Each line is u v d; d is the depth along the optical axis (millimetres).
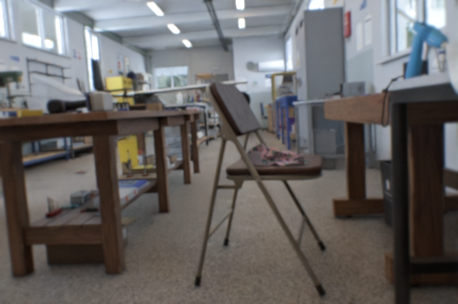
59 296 1429
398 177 1128
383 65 3422
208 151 6397
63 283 1542
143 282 1505
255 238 1938
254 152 1410
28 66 6341
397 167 1127
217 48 13649
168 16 8994
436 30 917
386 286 1351
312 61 4749
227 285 1435
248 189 3143
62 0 7253
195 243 1919
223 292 1381
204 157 5576
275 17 10001
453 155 2322
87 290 1465
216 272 1557
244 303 1293
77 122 1548
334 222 2121
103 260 1727
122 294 1414
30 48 6452
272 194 2906
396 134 1119
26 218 1655
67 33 7832
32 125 1565
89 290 1464
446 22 2320
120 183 2403
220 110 1345
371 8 3659
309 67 4759
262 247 1806
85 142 7145
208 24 10327
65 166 5523
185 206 2698
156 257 1762
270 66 11548
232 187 1384
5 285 1557
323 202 2573
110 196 1566
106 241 1585
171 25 9790
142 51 12586
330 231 1975
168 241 1974
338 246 1759
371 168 3751
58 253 1742
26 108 5401
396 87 1083
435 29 919
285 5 8753
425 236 1306
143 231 2172
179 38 11101
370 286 1358
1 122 1412
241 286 1419
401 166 1121
